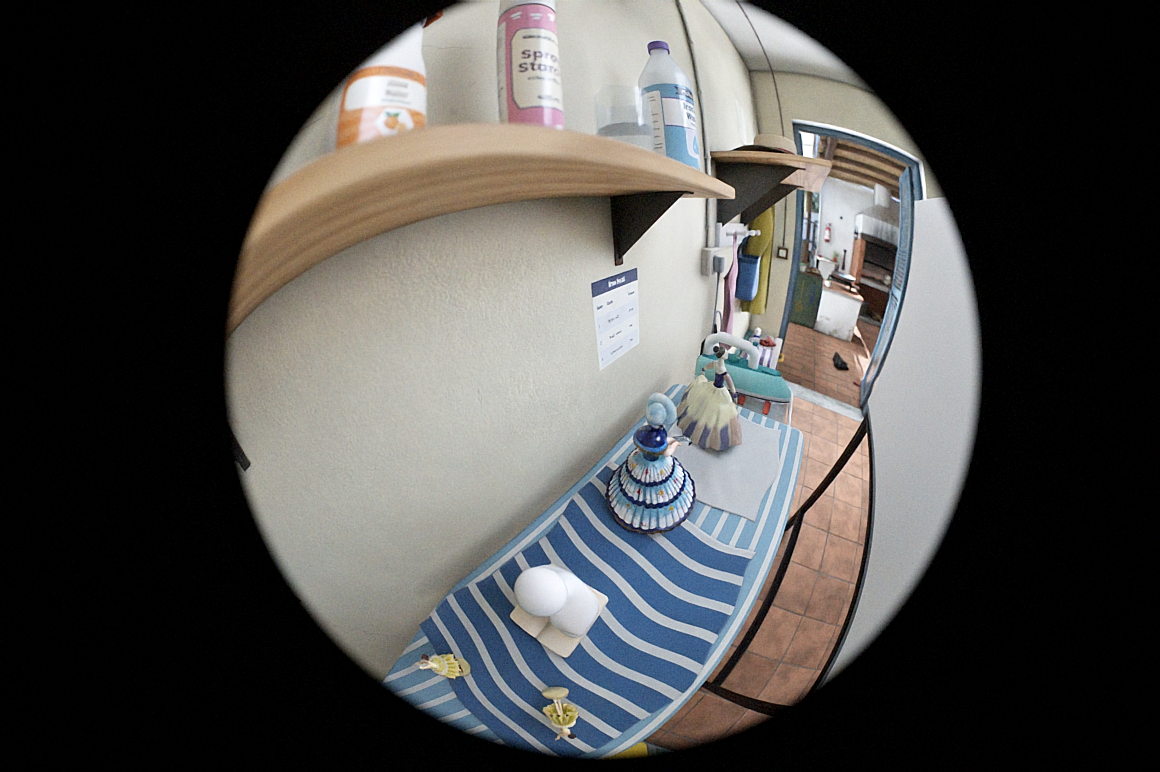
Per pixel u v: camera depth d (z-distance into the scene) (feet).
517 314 0.993
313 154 0.183
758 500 1.238
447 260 0.704
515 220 0.841
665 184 0.731
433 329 0.741
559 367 1.269
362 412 0.588
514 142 0.272
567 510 1.364
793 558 2.617
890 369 1.331
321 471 0.456
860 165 5.071
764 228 3.256
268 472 0.242
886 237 6.604
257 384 0.229
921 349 0.805
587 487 1.495
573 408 1.450
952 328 0.401
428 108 0.406
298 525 0.321
